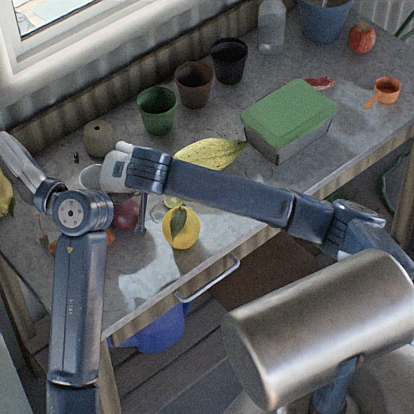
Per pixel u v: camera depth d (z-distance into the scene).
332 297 0.903
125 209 1.919
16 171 1.437
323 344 0.885
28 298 2.562
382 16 2.920
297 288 0.921
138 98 2.129
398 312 0.911
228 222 1.982
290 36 2.396
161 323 2.426
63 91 2.128
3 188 1.989
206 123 2.187
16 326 2.468
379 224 1.660
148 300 1.852
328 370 0.896
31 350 2.530
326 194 2.184
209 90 2.191
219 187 1.621
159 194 1.593
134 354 2.535
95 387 1.448
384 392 1.035
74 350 1.419
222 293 2.604
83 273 1.406
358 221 1.611
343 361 0.900
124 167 1.707
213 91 2.261
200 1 2.234
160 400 2.420
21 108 2.047
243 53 2.264
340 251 1.591
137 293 1.863
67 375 1.424
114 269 1.904
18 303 2.400
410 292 0.916
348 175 2.202
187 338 2.546
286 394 0.885
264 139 2.029
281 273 2.596
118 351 2.522
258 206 1.648
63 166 2.102
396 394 1.033
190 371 2.476
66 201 1.404
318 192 2.145
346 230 1.600
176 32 2.272
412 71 2.296
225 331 0.932
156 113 2.200
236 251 2.032
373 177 3.222
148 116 2.095
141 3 2.124
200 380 2.701
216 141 2.034
